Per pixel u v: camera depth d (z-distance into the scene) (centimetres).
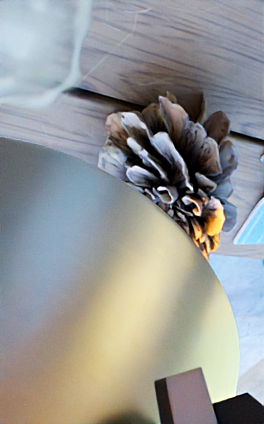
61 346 8.1
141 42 35.4
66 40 33.6
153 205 11.9
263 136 46.5
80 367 8.1
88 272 9.4
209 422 7.2
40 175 10.6
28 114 37.1
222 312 12.5
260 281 249.3
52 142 39.6
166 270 11.0
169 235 11.7
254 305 267.6
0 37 32.1
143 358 9.2
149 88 38.6
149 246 11.0
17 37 32.4
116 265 10.0
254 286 251.4
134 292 9.9
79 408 7.7
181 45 36.6
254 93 42.2
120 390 8.5
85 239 9.9
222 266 227.5
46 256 9.1
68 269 9.2
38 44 33.2
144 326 9.6
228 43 37.7
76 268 9.3
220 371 11.7
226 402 8.1
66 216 10.0
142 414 8.6
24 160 10.8
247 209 54.3
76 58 34.8
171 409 7.6
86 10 32.5
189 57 37.6
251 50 38.8
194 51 37.3
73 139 40.1
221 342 12.1
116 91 37.9
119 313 9.3
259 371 348.1
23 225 9.4
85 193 10.8
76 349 8.3
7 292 8.2
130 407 8.5
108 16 33.3
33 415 7.2
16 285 8.4
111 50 35.2
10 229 9.2
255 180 51.0
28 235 9.3
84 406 7.8
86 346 8.4
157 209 11.9
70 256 9.4
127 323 9.3
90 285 9.2
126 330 9.2
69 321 8.5
